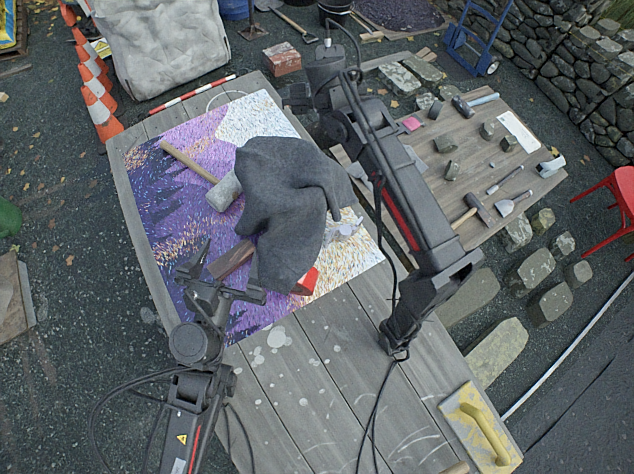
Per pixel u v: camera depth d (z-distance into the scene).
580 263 1.757
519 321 1.690
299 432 0.707
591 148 2.272
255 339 0.792
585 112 2.206
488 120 1.273
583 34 1.974
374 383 0.757
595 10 2.044
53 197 1.911
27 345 1.518
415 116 1.285
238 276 0.851
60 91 2.349
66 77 2.425
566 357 1.598
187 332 0.469
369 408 0.733
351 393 0.747
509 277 1.741
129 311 1.650
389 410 0.731
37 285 1.665
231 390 0.650
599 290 1.768
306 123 2.179
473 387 0.737
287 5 2.817
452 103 1.351
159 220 0.907
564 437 1.445
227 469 1.360
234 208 0.928
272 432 0.704
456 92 2.267
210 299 0.475
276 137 0.792
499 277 1.794
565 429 1.466
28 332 1.548
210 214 0.918
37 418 1.370
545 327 1.673
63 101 2.294
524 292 1.683
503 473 0.644
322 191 0.735
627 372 1.603
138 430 1.401
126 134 1.034
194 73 2.237
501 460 0.616
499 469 0.648
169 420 0.476
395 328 0.587
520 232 1.814
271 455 0.681
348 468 0.673
